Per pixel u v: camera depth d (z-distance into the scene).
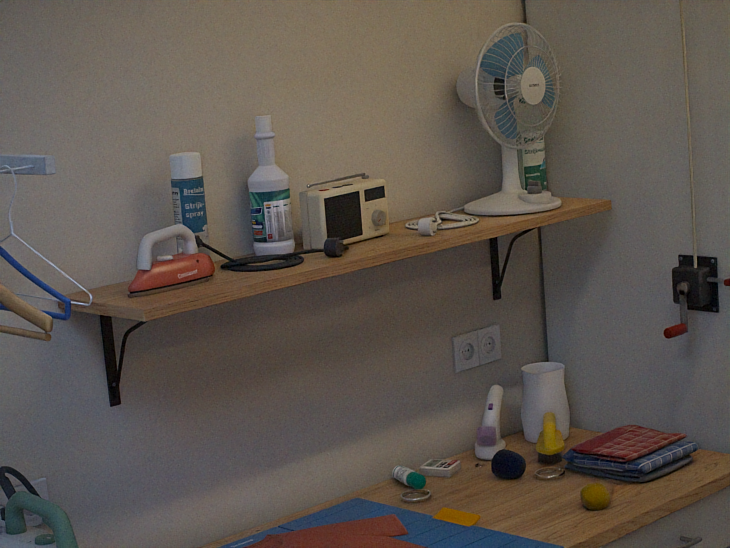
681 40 3.452
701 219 3.502
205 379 3.208
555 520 3.193
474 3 3.650
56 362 2.965
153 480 3.138
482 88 3.493
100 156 2.997
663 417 3.675
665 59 3.491
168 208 3.114
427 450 3.656
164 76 3.082
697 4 3.404
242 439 3.284
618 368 3.745
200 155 3.157
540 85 3.486
